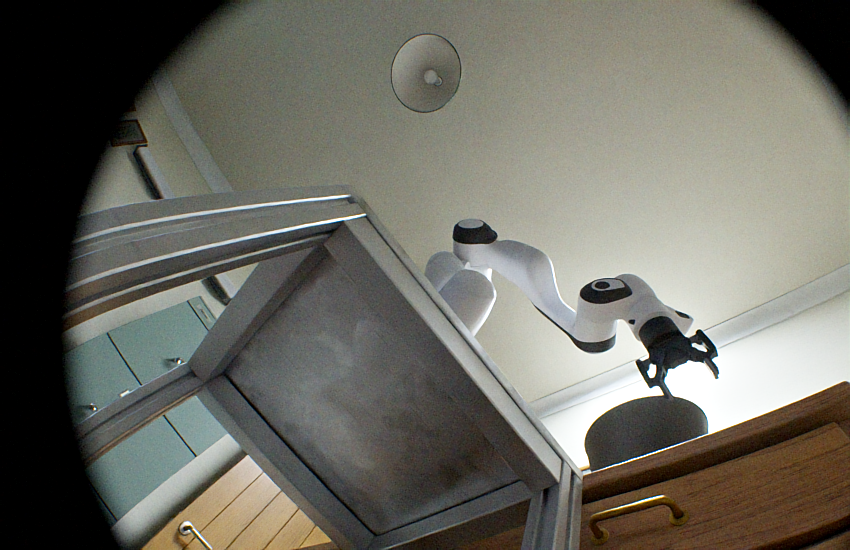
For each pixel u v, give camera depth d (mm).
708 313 1833
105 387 881
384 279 344
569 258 1905
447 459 462
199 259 206
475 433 435
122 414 380
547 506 366
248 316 405
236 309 406
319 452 520
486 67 1655
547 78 1614
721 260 1724
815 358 1338
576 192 1777
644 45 1464
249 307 400
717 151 1554
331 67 1813
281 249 287
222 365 476
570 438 1873
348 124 1913
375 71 1774
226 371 508
